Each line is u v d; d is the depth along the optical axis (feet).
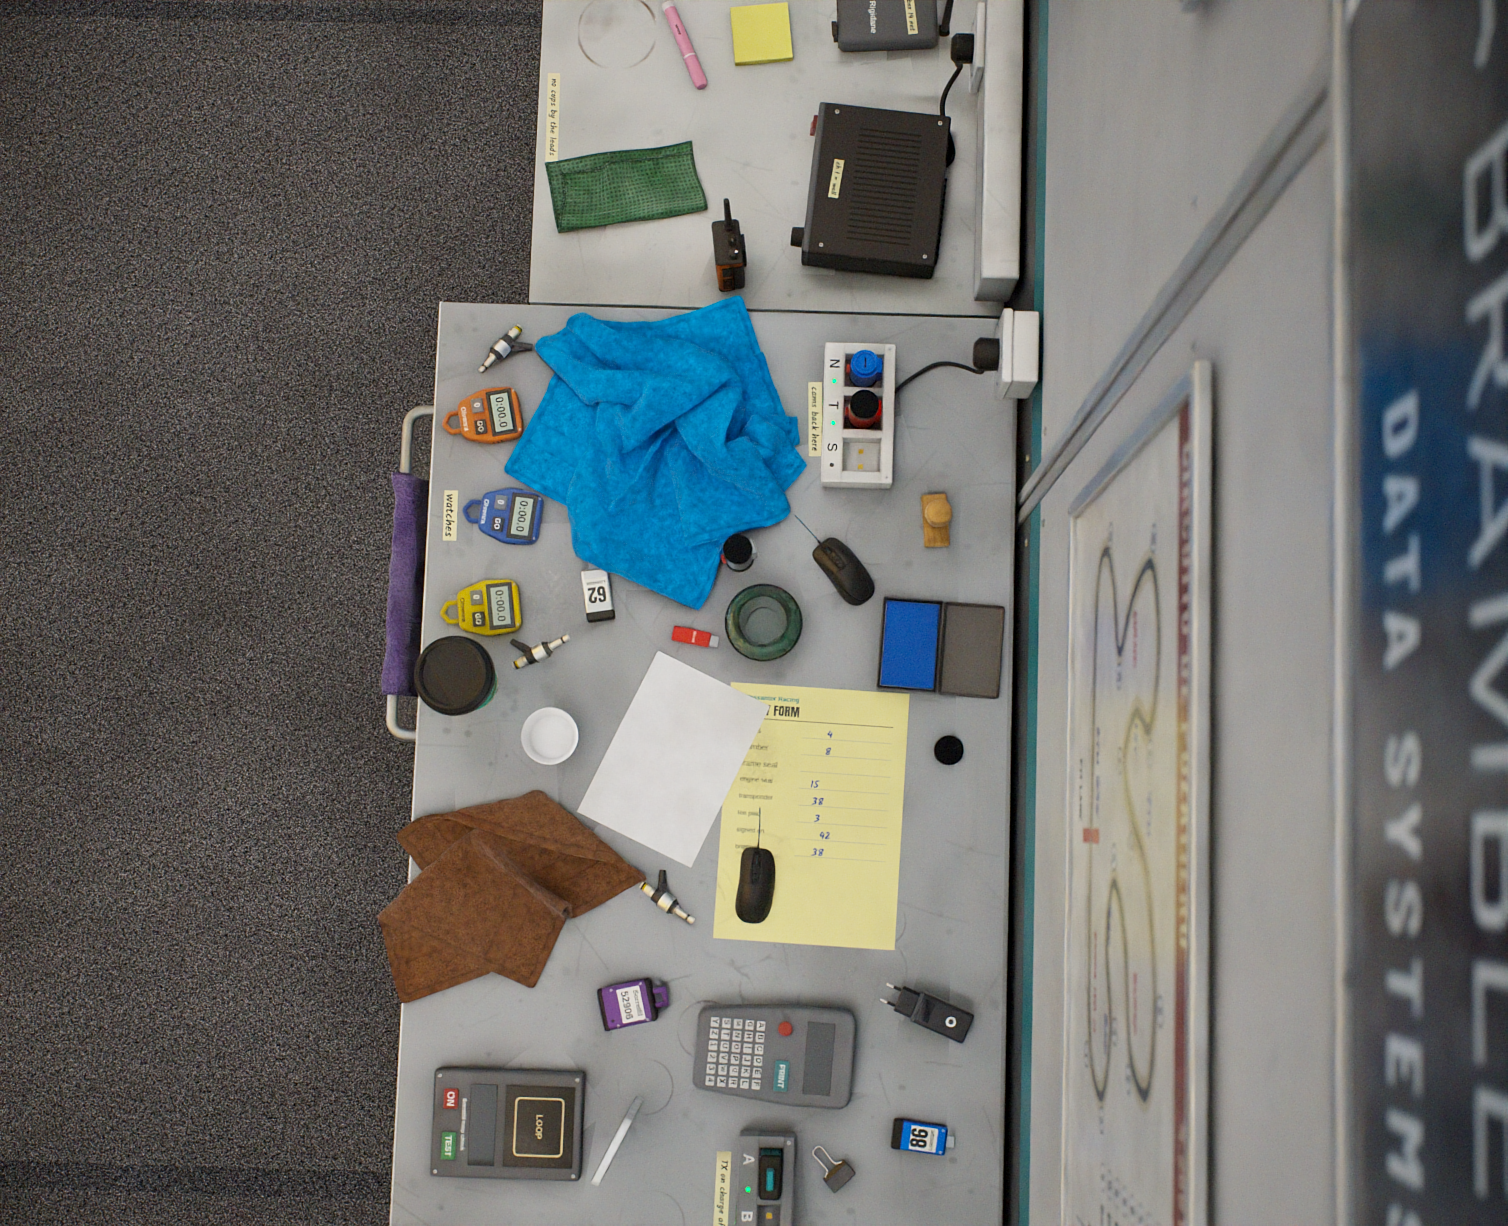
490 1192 6.605
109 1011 9.589
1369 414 2.619
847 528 6.872
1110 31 5.171
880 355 6.814
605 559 6.748
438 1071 6.572
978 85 7.283
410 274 10.029
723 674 6.812
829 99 7.607
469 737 6.790
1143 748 4.176
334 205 10.075
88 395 9.961
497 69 10.159
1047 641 6.065
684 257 7.533
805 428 6.916
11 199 10.087
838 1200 6.596
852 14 7.531
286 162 10.104
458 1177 6.535
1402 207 2.502
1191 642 3.624
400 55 10.170
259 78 10.159
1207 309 3.818
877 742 6.779
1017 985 6.562
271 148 10.113
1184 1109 3.638
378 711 9.760
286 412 9.945
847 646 6.822
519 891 6.677
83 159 10.111
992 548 6.861
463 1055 6.660
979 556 6.858
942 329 6.957
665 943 6.702
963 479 6.891
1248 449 3.432
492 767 6.777
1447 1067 2.233
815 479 6.894
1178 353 4.098
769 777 6.767
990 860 6.730
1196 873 3.555
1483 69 2.217
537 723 6.717
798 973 6.687
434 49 10.174
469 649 6.390
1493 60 2.185
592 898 6.706
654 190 7.557
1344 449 2.711
